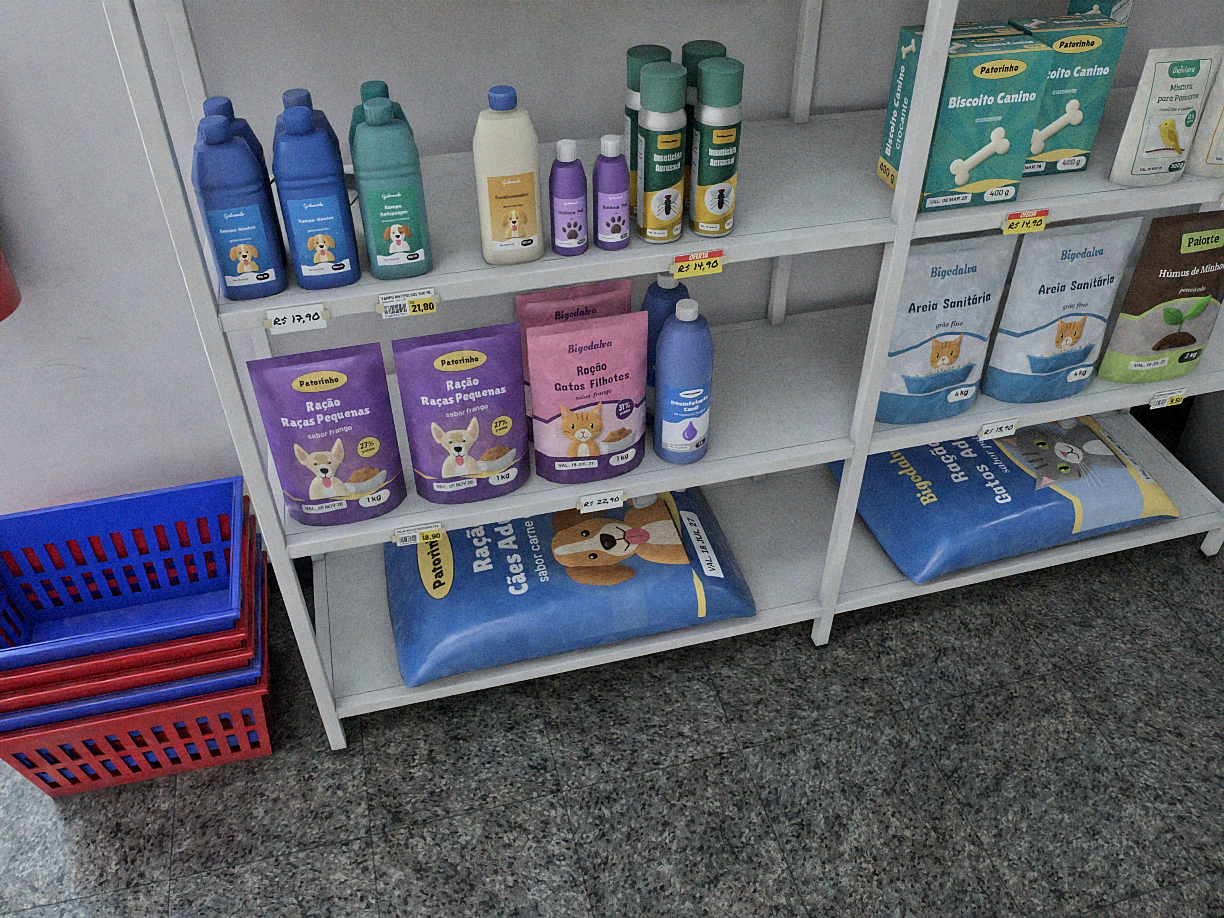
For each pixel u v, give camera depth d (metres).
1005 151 1.328
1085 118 1.406
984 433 1.629
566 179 1.195
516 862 1.569
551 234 1.258
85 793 1.653
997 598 1.992
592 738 1.745
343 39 1.399
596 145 1.522
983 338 1.556
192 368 1.657
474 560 1.723
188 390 1.680
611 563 1.719
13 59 1.301
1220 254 1.589
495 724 1.767
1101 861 1.565
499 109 1.128
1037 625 1.938
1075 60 1.343
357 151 1.116
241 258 1.147
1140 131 1.381
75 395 1.630
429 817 1.628
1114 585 2.017
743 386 1.691
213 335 1.171
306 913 1.503
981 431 1.624
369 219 1.164
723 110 1.192
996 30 1.305
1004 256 1.498
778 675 1.849
